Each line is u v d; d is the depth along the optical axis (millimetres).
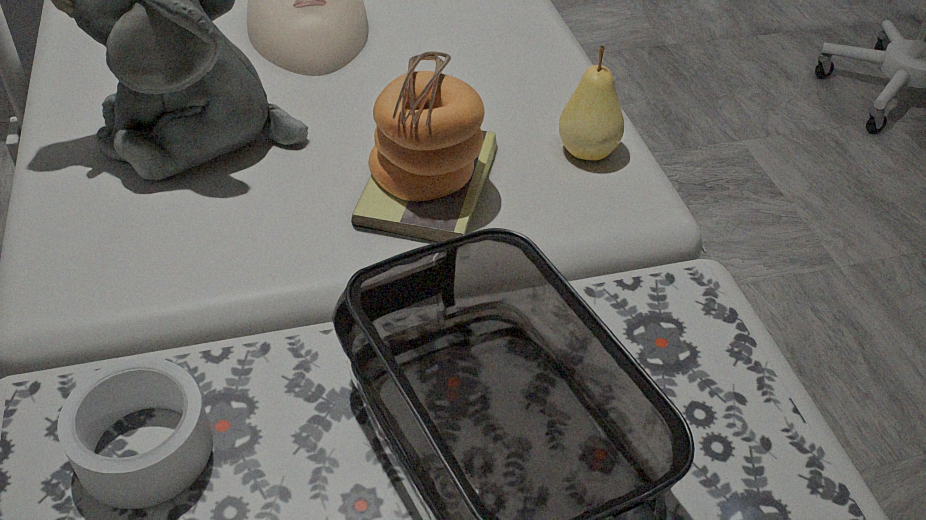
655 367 732
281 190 880
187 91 836
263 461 654
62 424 613
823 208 1847
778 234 1783
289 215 854
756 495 648
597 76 885
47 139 926
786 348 1566
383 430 644
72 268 792
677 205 889
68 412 620
